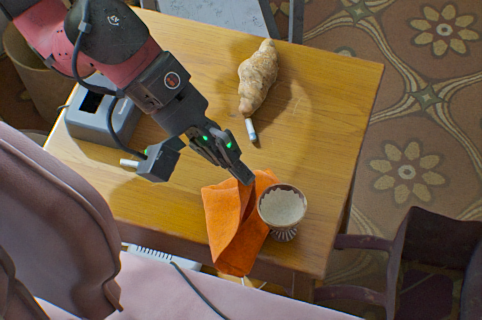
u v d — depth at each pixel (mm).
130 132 1503
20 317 1153
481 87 2318
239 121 1524
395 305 2004
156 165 1266
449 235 1924
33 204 987
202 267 1867
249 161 1480
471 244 1948
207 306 1325
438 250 2002
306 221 1418
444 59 2370
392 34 2421
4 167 976
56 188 986
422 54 2381
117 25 1240
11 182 977
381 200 2147
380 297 1759
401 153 2217
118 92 1287
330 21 2451
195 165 1479
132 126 1506
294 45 1609
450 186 2163
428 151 2218
